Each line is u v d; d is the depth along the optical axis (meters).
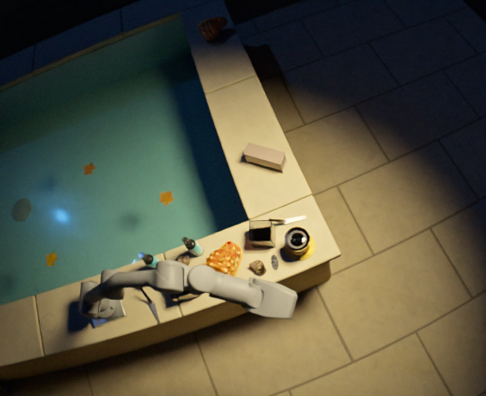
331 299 1.655
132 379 1.403
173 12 2.096
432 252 1.764
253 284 0.877
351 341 1.533
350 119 2.247
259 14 2.819
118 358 1.459
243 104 1.695
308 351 1.512
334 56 2.541
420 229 1.840
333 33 2.667
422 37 2.619
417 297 1.638
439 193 1.949
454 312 1.579
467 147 2.101
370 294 1.661
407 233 1.831
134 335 1.271
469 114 2.230
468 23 2.691
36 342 1.058
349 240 1.825
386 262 1.750
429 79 2.398
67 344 1.069
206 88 1.756
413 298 1.636
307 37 2.656
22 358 1.012
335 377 1.436
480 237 1.790
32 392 1.297
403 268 1.727
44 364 1.224
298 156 2.117
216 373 1.447
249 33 2.706
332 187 2.002
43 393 1.304
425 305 1.612
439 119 2.221
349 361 1.478
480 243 1.771
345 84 2.400
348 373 1.444
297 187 1.454
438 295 1.635
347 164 2.076
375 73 2.443
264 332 1.567
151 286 0.788
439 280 1.678
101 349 1.290
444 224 1.846
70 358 1.263
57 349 1.053
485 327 1.521
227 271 1.202
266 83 2.429
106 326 1.124
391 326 1.565
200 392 1.389
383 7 2.811
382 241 1.814
